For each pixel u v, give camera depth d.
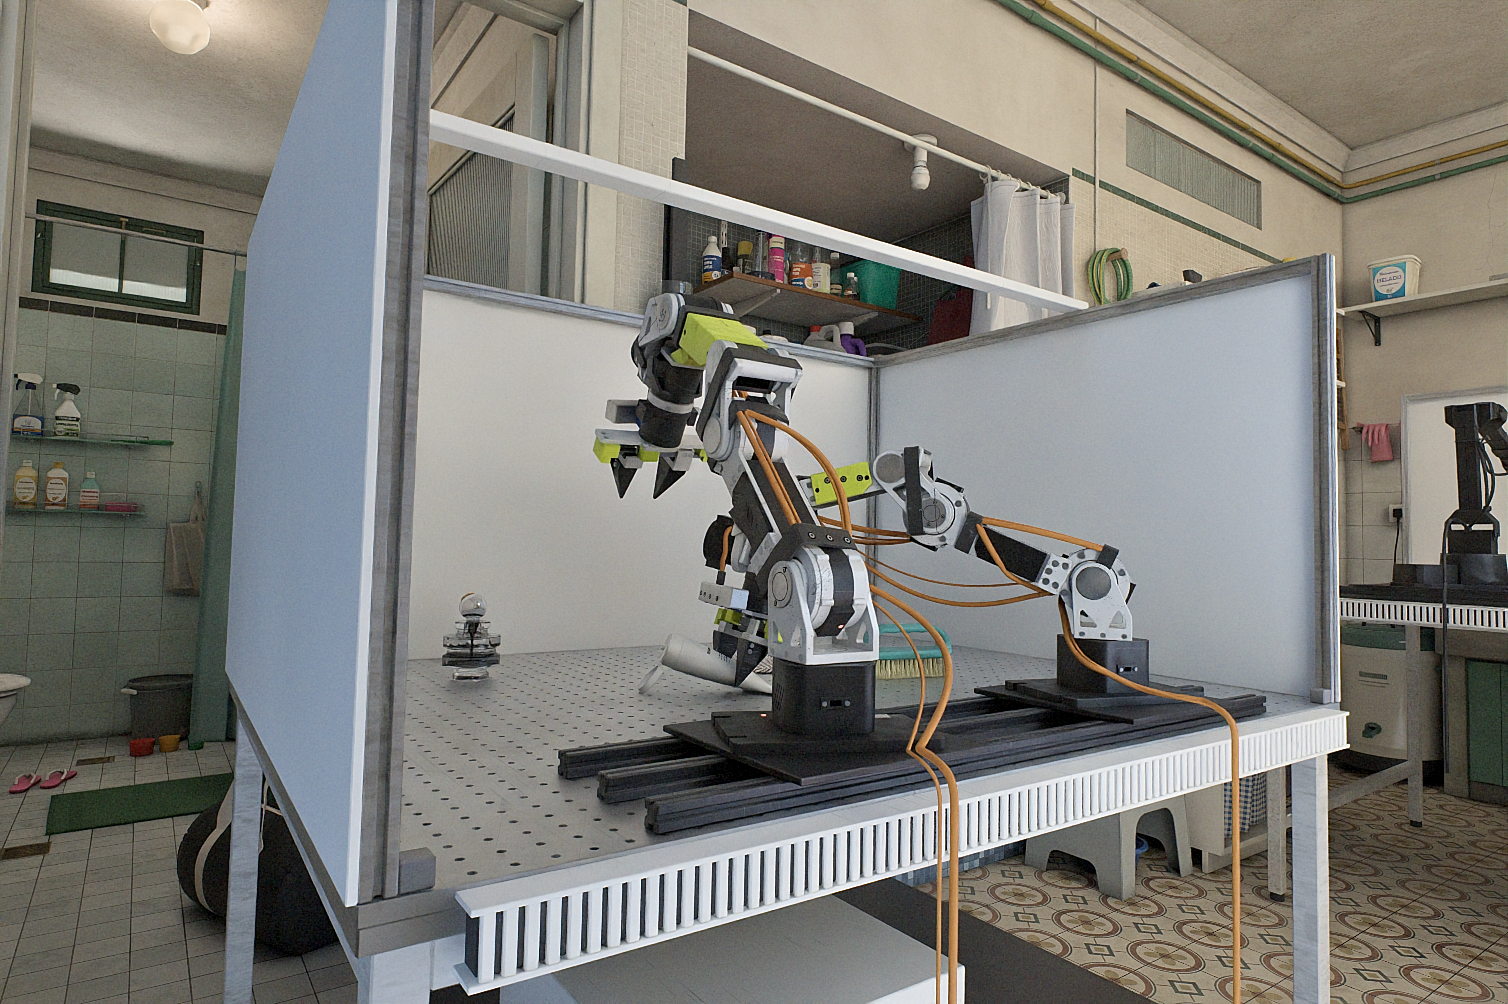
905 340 3.426
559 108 1.889
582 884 0.495
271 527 0.811
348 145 0.554
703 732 0.759
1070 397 1.497
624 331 1.560
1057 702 0.940
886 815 0.632
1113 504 1.420
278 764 0.691
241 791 1.164
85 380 3.743
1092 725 0.855
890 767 0.669
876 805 0.656
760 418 0.847
